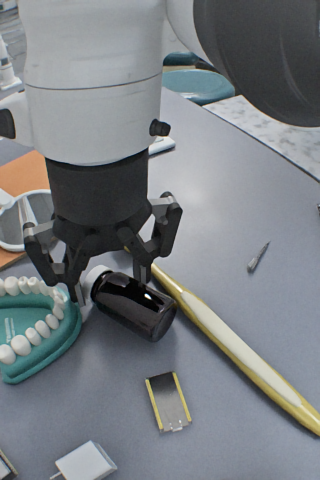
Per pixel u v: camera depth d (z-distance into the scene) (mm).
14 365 267
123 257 385
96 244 258
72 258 273
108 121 168
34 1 119
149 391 270
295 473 212
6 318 316
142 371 290
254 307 333
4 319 315
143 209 265
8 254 386
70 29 130
